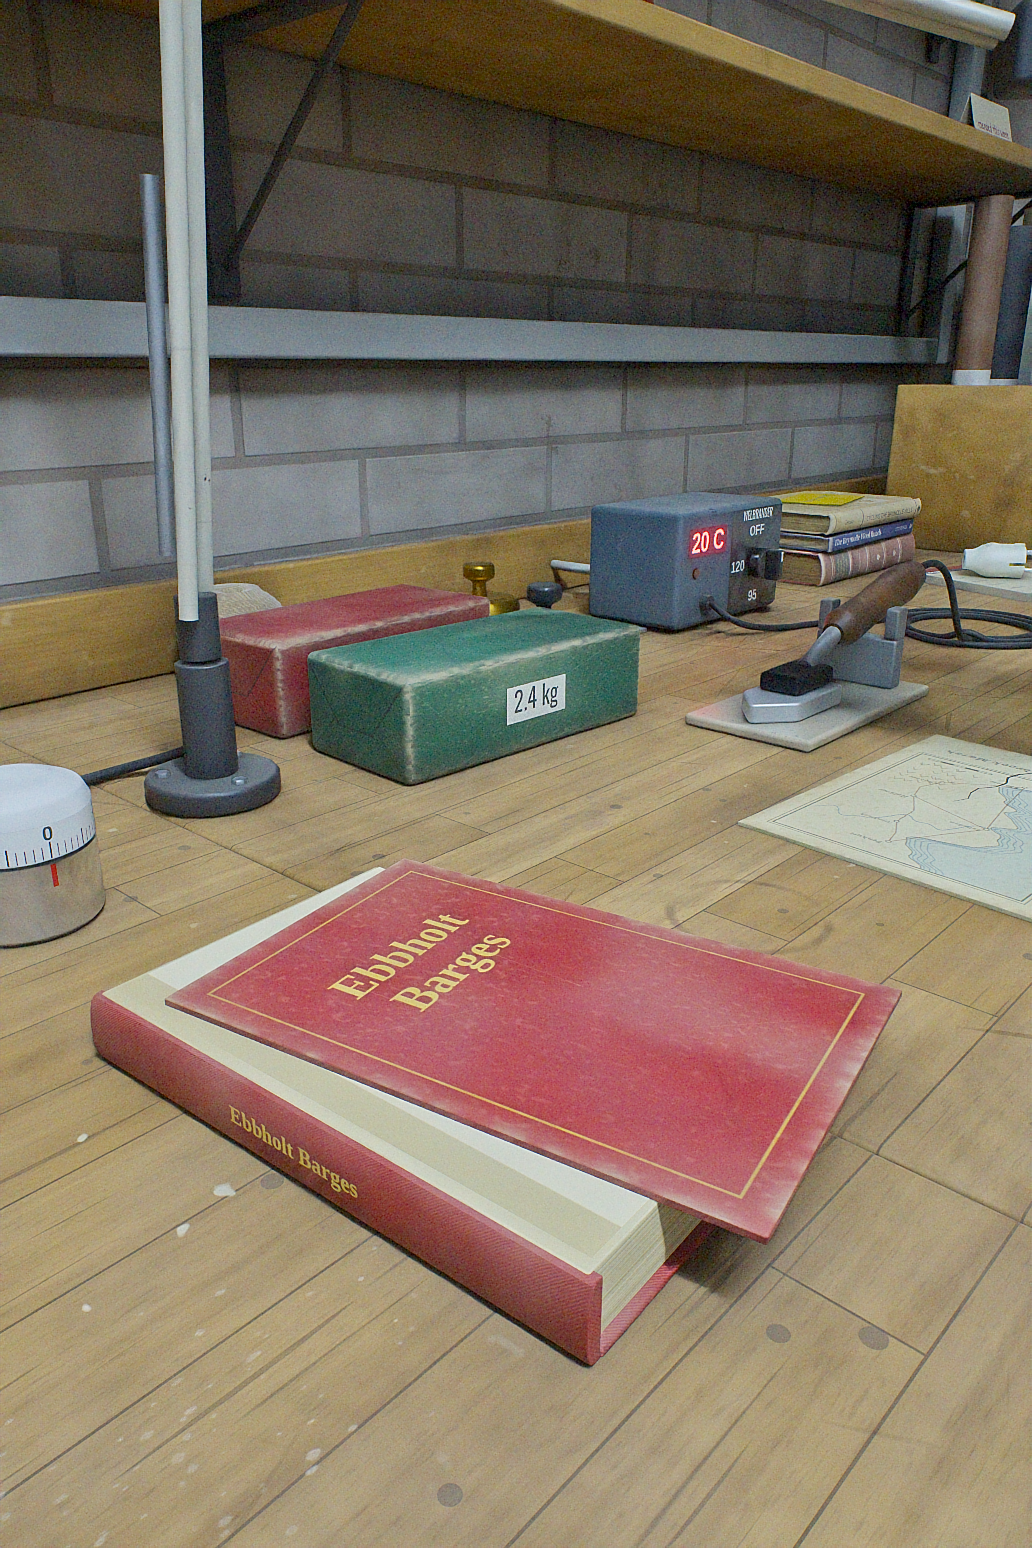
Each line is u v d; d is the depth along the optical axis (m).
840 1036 0.334
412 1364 0.258
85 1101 0.352
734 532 0.994
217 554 0.884
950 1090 0.355
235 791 0.575
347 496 0.965
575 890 0.494
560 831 0.557
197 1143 0.332
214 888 0.497
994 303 1.350
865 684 0.785
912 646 0.929
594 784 0.621
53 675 0.782
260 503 0.902
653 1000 0.353
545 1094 0.308
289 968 0.373
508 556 1.097
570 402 1.147
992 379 1.442
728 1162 0.281
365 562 0.966
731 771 0.640
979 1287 0.279
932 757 0.656
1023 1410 0.246
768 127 1.077
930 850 0.528
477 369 1.041
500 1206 0.270
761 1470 0.233
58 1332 0.267
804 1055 0.325
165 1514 0.224
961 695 0.788
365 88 0.883
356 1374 0.255
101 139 0.744
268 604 0.811
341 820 0.572
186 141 0.503
